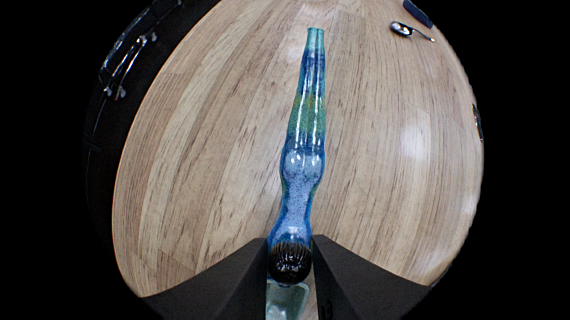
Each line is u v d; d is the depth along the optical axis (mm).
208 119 136
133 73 1189
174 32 1268
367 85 138
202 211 121
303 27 156
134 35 1141
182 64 152
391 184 119
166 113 140
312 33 100
